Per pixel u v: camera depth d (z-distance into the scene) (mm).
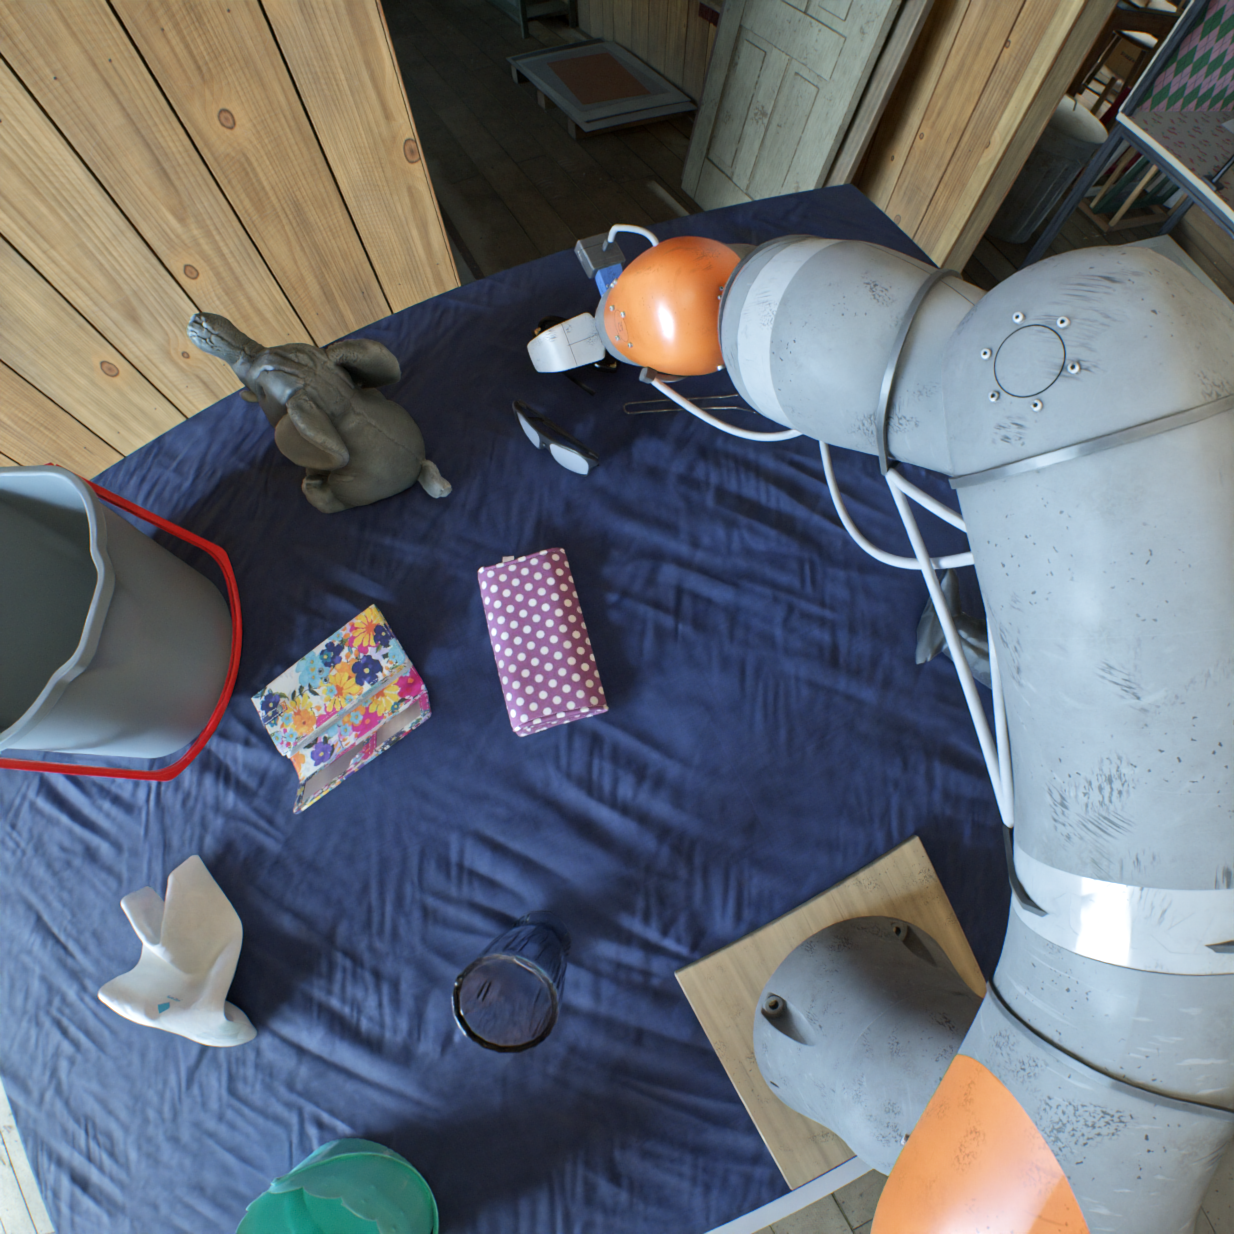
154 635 497
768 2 1257
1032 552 164
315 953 556
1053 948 183
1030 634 176
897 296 268
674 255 413
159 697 522
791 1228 1107
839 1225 1104
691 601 668
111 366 880
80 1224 430
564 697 616
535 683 621
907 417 295
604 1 2319
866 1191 1131
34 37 404
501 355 771
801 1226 1108
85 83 481
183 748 619
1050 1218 137
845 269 279
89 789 600
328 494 663
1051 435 147
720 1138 500
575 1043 534
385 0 2983
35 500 494
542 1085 520
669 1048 532
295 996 541
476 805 606
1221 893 135
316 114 700
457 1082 519
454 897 578
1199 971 135
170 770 554
